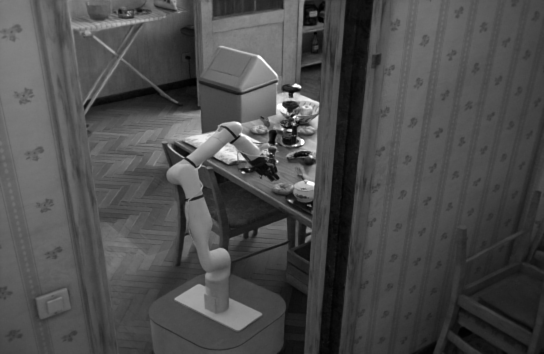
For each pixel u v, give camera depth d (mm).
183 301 3127
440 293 3069
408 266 2815
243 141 3041
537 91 2763
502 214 3061
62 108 1609
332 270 2622
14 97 1548
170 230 4180
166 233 4150
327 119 2353
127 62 5878
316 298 2785
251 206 3582
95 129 5456
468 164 2721
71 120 1641
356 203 2411
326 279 2694
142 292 3645
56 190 1719
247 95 4690
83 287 1908
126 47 5497
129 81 5972
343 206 2460
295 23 6013
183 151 3729
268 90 4832
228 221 3418
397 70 2233
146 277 3761
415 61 2262
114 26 5326
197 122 5608
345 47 2180
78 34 5517
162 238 4101
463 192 2795
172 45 6051
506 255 3263
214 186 3255
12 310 1809
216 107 4813
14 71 1521
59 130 1639
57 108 1604
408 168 2509
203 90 4819
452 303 2835
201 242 2893
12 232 1703
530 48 2599
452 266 3020
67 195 1744
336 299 2689
